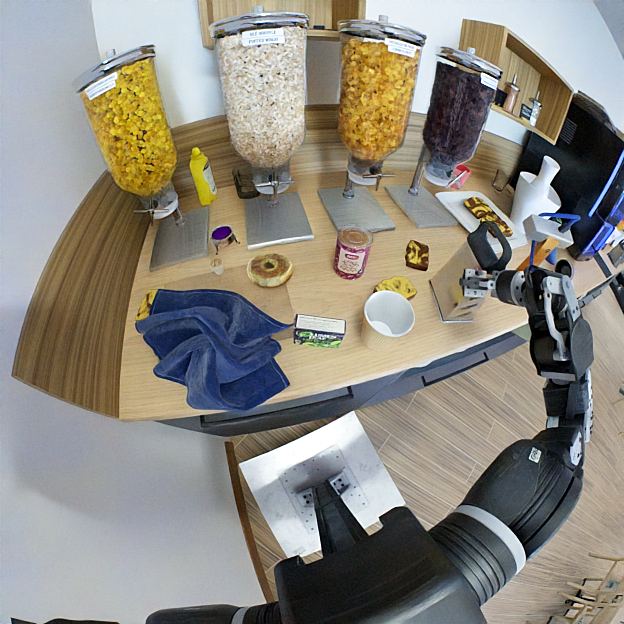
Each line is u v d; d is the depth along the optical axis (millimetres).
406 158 789
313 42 393
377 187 507
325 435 783
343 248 474
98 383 349
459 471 1043
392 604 57
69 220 312
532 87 382
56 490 163
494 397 1247
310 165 770
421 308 510
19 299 191
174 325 421
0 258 146
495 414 1189
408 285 520
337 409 932
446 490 996
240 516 884
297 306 513
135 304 522
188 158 632
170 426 623
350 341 473
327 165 781
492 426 1154
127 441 403
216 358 406
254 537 910
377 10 279
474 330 480
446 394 1285
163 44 285
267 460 739
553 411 204
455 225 669
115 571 163
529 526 76
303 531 609
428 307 511
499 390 1266
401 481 1054
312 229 636
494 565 64
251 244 584
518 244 614
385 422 1226
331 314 503
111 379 394
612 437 796
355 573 103
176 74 389
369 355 457
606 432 859
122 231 509
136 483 371
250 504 1009
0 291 150
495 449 1075
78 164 312
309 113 597
